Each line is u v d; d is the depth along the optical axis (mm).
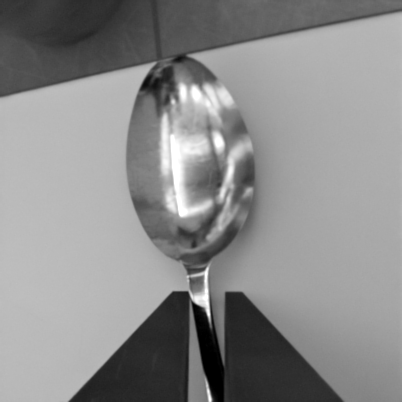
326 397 168
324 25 226
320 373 226
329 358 225
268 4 981
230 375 178
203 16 1015
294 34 228
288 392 170
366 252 221
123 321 250
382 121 218
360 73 220
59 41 1064
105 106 252
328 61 224
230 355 188
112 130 251
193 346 241
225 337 217
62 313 259
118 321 251
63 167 258
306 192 227
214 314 239
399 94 216
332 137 224
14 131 265
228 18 1002
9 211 266
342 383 224
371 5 931
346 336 223
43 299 261
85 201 255
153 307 246
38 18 954
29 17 940
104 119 252
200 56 239
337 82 223
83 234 255
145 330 203
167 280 244
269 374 179
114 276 251
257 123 232
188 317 212
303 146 227
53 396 261
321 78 225
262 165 232
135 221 248
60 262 259
